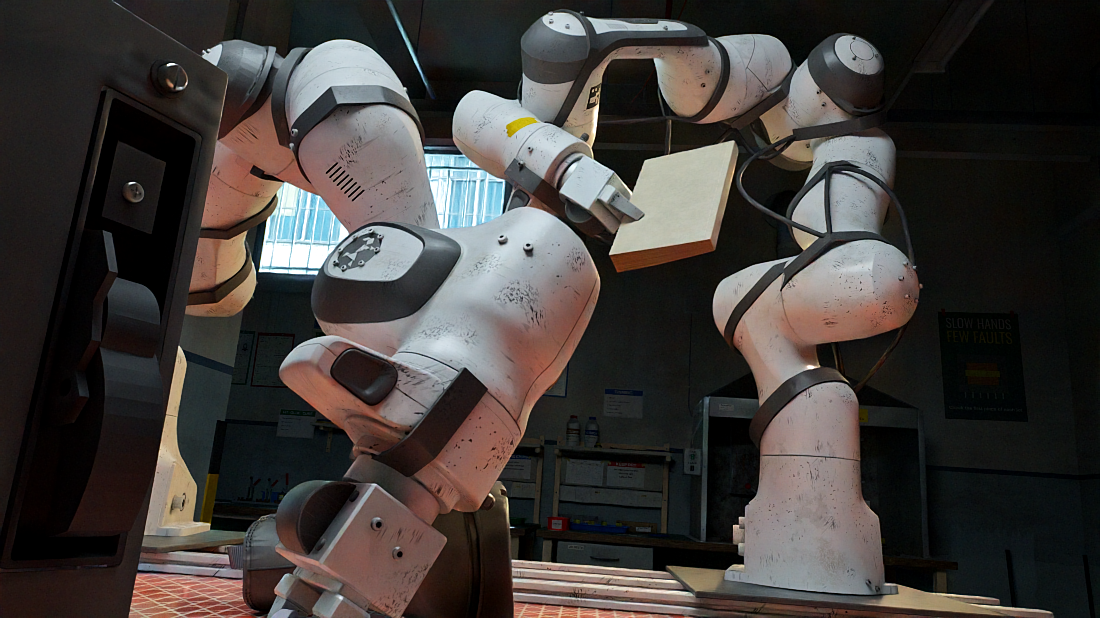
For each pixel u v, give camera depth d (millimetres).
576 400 4350
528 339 430
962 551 3990
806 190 1006
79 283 315
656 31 947
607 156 4686
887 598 798
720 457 4157
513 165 872
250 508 3603
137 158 345
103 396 301
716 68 1007
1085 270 4057
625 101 4763
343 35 3862
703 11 4033
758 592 764
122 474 304
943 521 4032
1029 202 4392
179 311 362
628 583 871
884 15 3959
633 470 4188
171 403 953
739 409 3626
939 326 4269
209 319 2143
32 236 304
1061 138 3448
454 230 498
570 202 855
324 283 476
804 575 813
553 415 4342
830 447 851
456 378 400
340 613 347
